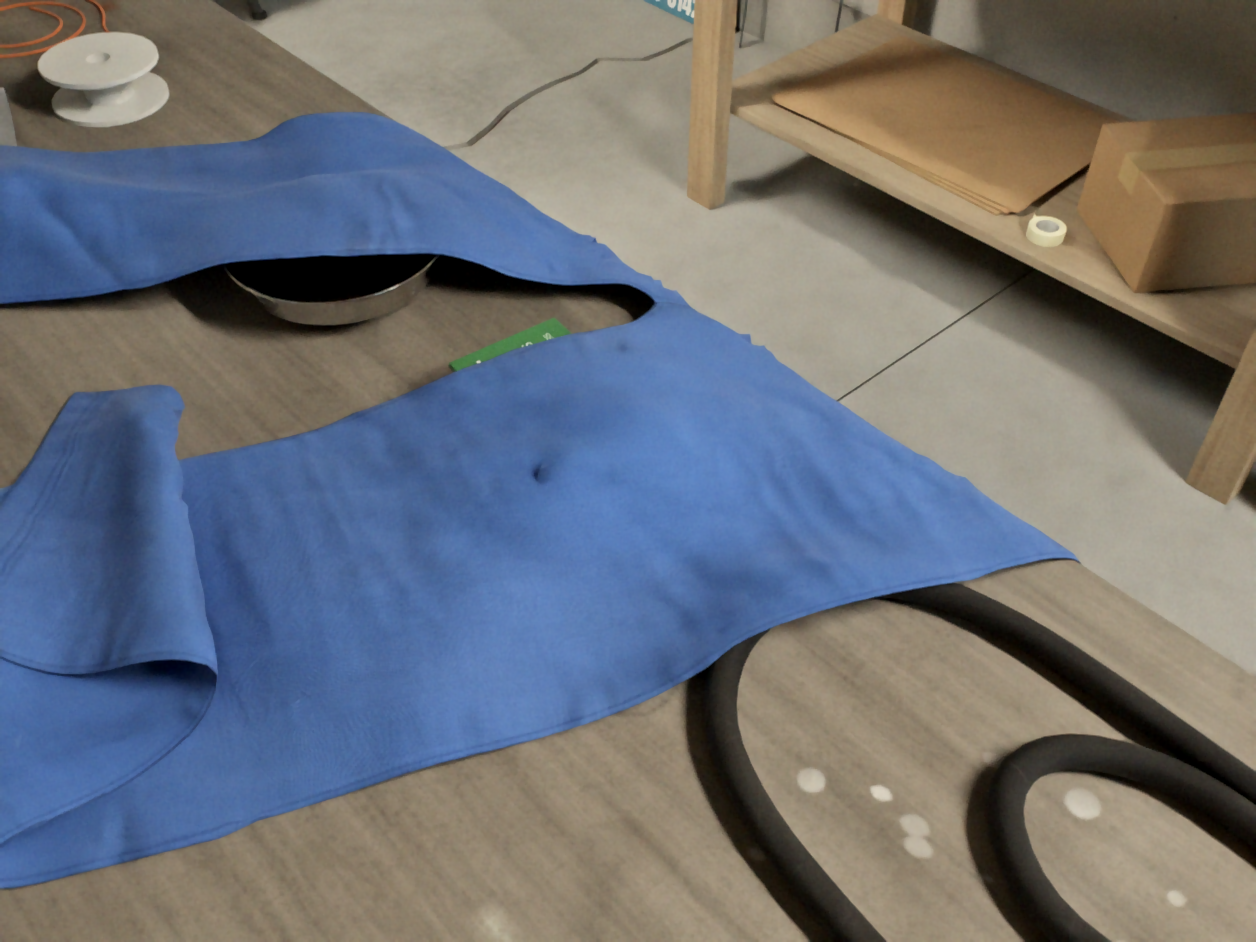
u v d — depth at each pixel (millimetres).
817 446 531
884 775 426
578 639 462
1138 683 454
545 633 460
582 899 394
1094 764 421
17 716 430
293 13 2914
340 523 488
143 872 402
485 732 431
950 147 2062
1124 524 1738
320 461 515
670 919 390
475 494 495
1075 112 2142
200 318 611
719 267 2184
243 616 460
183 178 698
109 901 395
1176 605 1634
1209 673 457
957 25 2410
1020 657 462
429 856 405
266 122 749
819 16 2658
